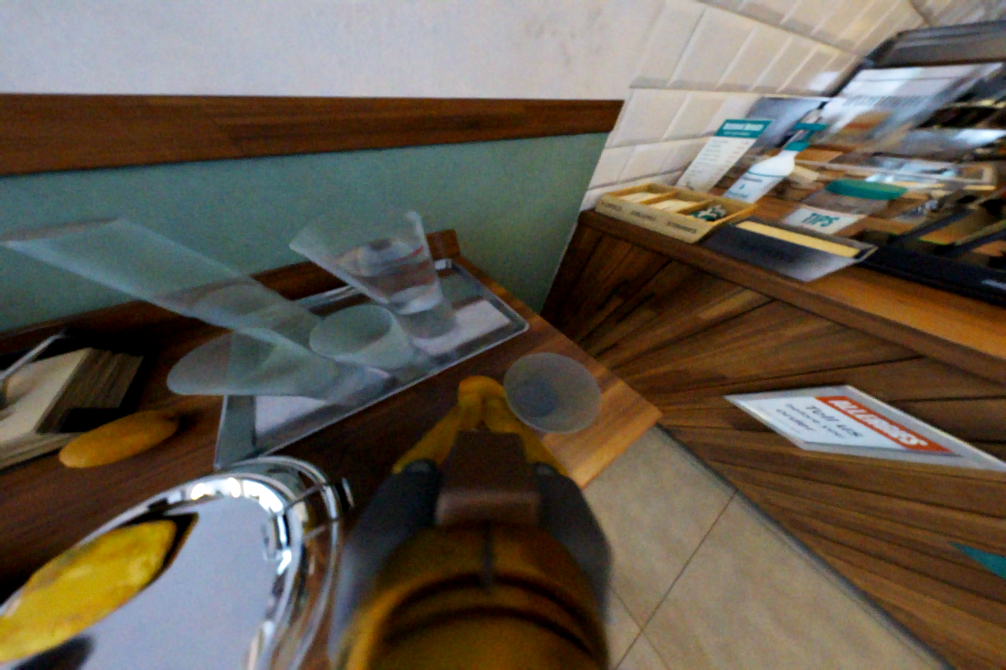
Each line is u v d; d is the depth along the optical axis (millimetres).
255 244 270
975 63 581
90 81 148
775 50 454
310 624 96
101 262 218
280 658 83
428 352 272
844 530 523
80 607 89
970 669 480
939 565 415
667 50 336
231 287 283
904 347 287
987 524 336
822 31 480
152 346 269
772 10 373
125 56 147
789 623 585
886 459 386
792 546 687
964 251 300
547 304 1004
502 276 637
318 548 106
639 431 208
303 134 213
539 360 264
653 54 330
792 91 624
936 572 425
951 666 541
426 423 212
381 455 193
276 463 134
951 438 310
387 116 233
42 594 90
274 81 184
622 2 260
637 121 420
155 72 157
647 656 550
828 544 582
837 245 336
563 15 243
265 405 224
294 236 285
